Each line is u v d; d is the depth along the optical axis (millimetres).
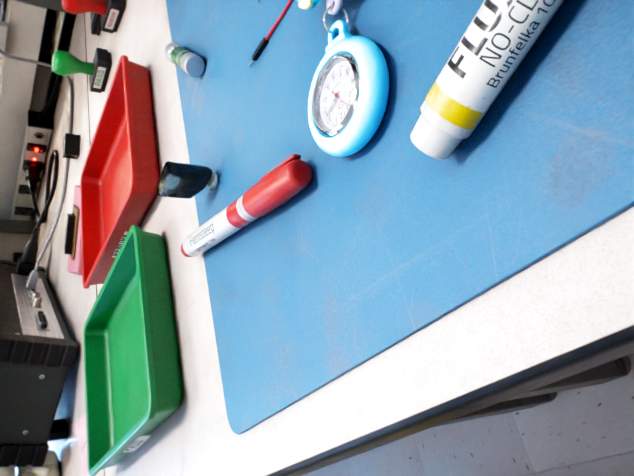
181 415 338
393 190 177
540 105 133
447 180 157
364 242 189
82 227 550
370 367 185
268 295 246
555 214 128
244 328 265
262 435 247
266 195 226
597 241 121
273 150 251
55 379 628
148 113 428
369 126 180
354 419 190
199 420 312
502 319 141
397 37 181
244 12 290
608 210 117
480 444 1125
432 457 1236
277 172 219
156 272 366
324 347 205
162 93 419
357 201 194
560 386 754
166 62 416
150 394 317
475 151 149
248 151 274
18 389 608
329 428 203
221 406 287
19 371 606
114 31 581
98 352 500
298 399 219
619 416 893
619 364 856
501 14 125
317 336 210
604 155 118
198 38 350
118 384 465
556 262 129
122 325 467
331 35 201
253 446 253
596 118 121
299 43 237
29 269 895
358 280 190
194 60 330
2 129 1039
